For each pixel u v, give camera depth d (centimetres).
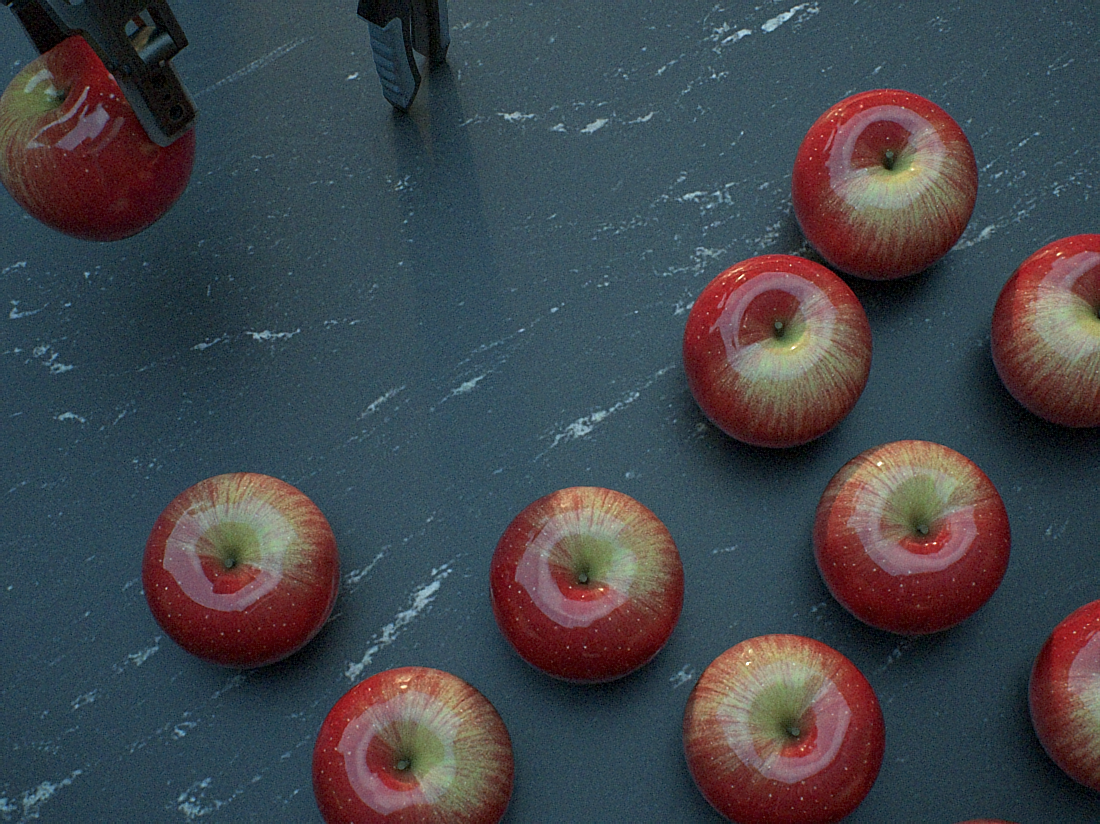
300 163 90.9
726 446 86.5
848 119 83.4
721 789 76.0
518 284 89.0
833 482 80.5
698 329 81.6
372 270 89.2
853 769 75.3
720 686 76.6
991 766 82.1
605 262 89.3
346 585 84.8
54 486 86.3
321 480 86.2
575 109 91.6
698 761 76.7
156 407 87.3
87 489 86.2
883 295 88.6
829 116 84.2
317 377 87.7
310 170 90.8
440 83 92.1
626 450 86.5
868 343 81.8
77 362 88.0
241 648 77.9
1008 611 84.1
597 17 93.1
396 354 88.0
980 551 77.6
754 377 80.3
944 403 87.0
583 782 82.1
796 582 84.6
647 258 89.3
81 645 84.1
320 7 93.4
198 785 82.2
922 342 87.9
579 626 76.8
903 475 78.6
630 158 90.8
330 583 79.7
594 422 86.9
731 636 83.9
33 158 75.1
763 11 93.1
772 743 75.7
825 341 80.4
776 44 92.6
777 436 81.8
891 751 82.3
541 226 89.8
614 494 79.6
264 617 77.4
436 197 90.3
